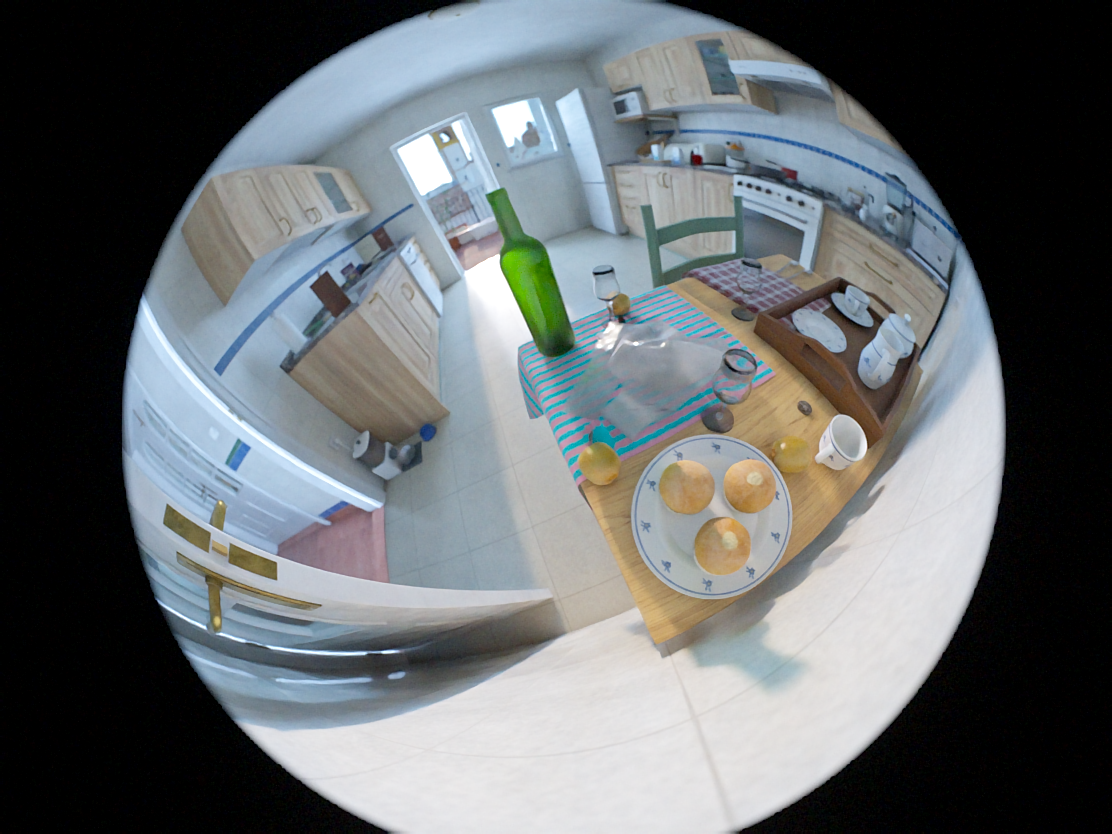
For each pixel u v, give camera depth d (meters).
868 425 0.212
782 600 0.166
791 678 0.059
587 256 2.368
